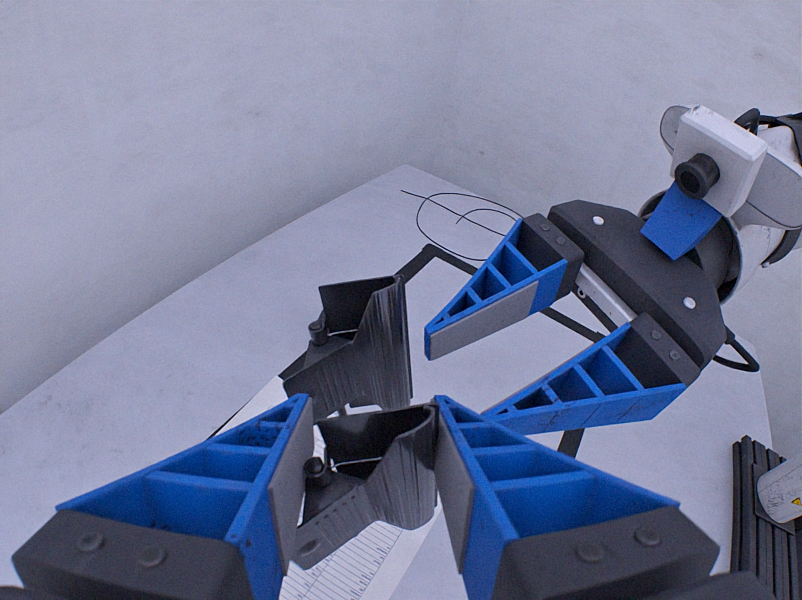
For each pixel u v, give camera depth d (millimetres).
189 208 695
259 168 810
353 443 100
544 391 125
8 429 360
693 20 791
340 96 907
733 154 108
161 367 502
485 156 1457
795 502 357
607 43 981
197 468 73
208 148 663
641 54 940
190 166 648
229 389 503
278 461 75
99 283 579
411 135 1325
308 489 97
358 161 1135
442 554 389
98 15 357
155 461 401
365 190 974
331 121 933
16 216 393
